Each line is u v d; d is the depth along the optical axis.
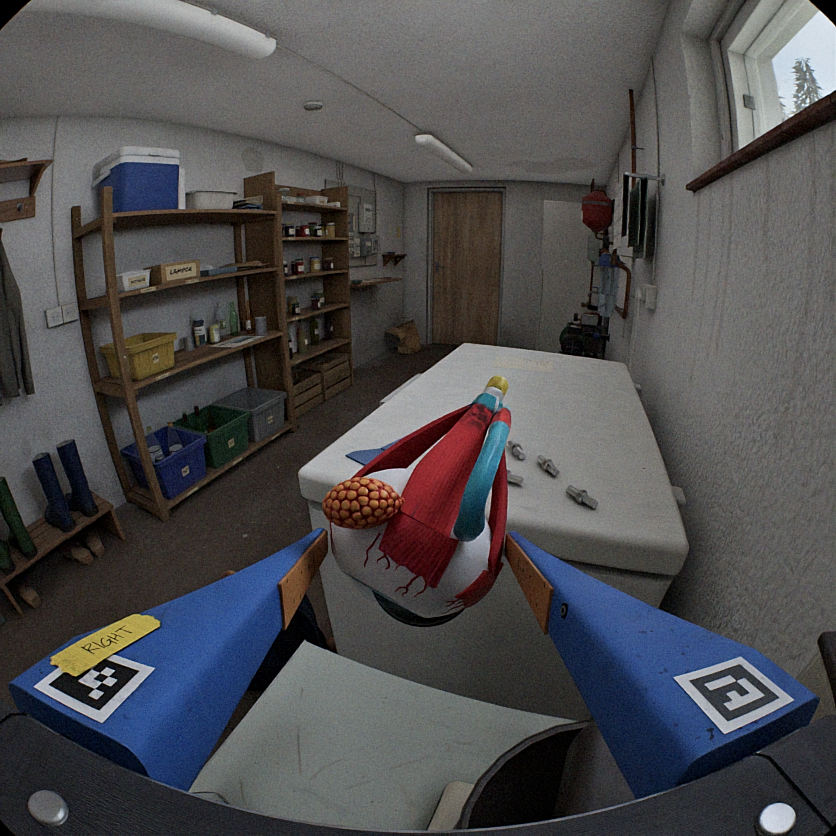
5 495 1.012
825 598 0.233
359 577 0.154
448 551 0.141
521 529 0.545
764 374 0.462
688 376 0.863
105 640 0.058
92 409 1.662
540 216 4.177
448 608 0.155
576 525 0.526
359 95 1.709
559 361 1.323
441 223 4.718
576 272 3.715
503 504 0.173
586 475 0.646
